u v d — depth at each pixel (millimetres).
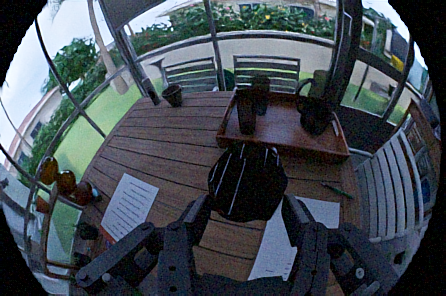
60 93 476
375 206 286
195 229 71
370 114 751
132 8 531
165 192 387
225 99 629
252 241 265
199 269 238
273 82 815
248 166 80
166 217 337
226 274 223
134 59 1071
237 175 78
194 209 82
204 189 374
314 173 331
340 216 232
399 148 198
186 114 612
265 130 454
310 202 283
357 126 952
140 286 611
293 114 479
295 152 356
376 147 915
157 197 380
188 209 88
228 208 70
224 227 300
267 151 87
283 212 88
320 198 281
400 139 592
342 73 639
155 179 422
